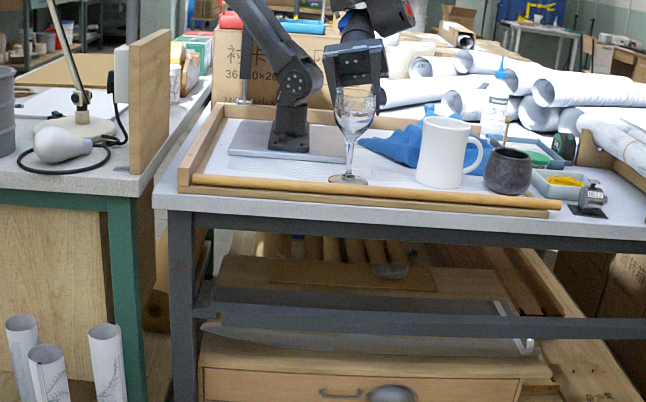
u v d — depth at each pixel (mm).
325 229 982
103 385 955
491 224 965
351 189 939
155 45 943
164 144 1081
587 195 993
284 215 939
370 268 1500
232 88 1322
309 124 1243
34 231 991
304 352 1161
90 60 1774
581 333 1092
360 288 1416
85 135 1035
